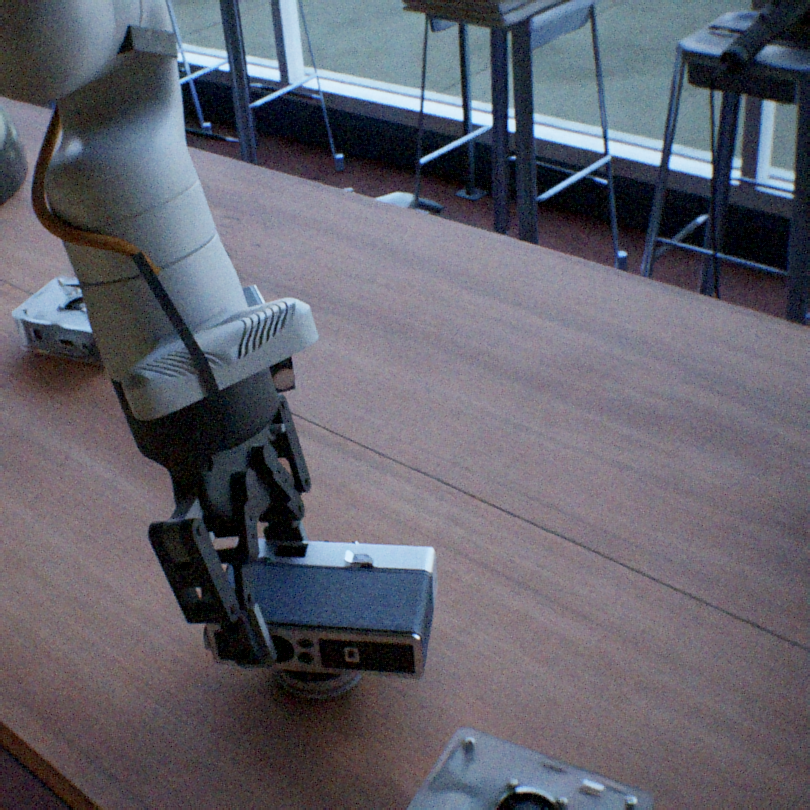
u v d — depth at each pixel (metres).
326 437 0.830
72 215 0.527
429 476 0.780
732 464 0.750
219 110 4.392
